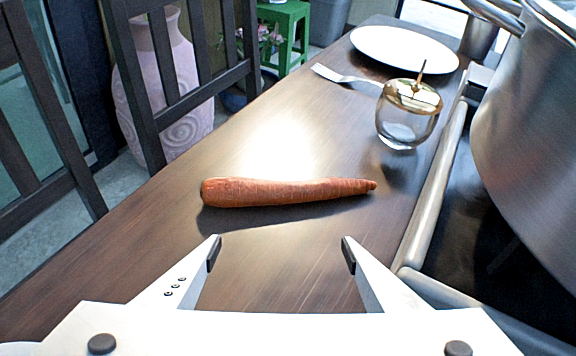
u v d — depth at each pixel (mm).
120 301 235
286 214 307
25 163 474
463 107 319
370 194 331
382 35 631
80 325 71
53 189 529
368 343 68
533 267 208
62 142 507
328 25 2257
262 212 307
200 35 696
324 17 2233
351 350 66
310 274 264
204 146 368
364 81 476
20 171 470
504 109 173
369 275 141
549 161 138
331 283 259
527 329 155
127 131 1211
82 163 553
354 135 400
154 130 660
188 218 296
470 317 74
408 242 209
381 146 389
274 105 436
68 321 72
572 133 125
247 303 243
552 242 141
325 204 318
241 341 69
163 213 298
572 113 124
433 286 175
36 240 1097
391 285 131
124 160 1427
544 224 144
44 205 523
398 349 65
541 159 143
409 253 192
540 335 152
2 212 467
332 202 321
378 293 125
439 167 250
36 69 431
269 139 384
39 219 1164
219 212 303
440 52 591
